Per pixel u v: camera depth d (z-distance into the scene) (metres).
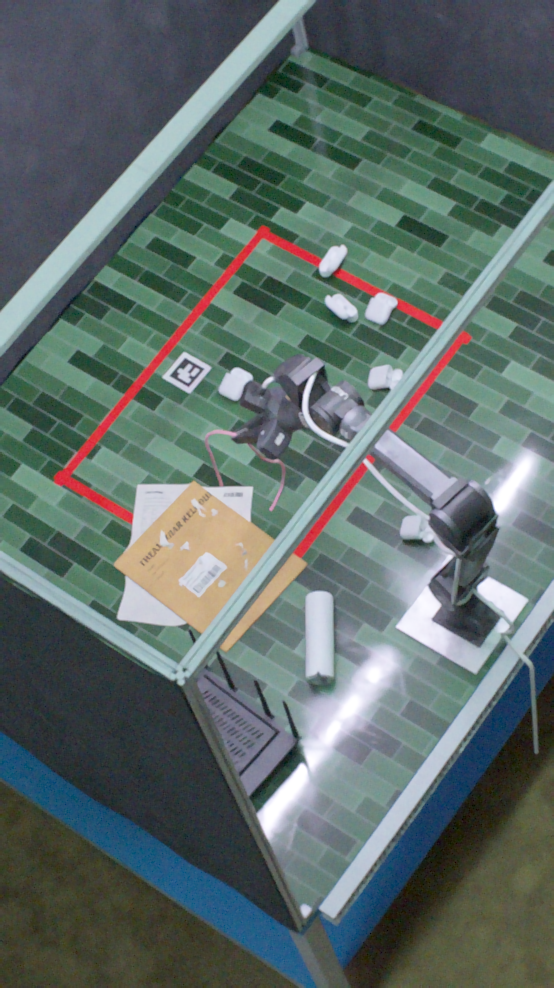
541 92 3.551
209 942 3.869
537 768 3.943
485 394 3.446
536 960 3.744
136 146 3.616
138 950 3.884
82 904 3.952
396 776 3.115
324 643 3.203
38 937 3.930
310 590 3.307
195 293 3.657
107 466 3.496
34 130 3.320
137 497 3.453
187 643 3.294
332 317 3.580
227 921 3.645
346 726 3.172
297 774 3.144
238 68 2.561
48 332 3.667
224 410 3.516
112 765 2.805
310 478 3.417
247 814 2.530
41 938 3.928
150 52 3.503
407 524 3.315
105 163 3.563
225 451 3.472
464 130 3.753
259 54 2.569
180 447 3.492
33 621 2.329
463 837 3.895
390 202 3.693
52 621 2.269
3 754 3.893
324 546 3.345
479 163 3.707
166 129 2.527
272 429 3.081
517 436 3.393
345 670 3.223
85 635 2.218
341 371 3.518
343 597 3.291
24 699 2.829
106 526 3.434
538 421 3.401
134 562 3.384
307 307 3.600
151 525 3.415
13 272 3.479
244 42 2.583
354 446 2.260
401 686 3.192
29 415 3.579
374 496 3.378
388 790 3.105
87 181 3.534
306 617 3.244
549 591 3.238
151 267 3.705
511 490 3.341
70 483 3.490
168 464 3.478
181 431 3.508
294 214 3.714
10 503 3.490
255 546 3.362
